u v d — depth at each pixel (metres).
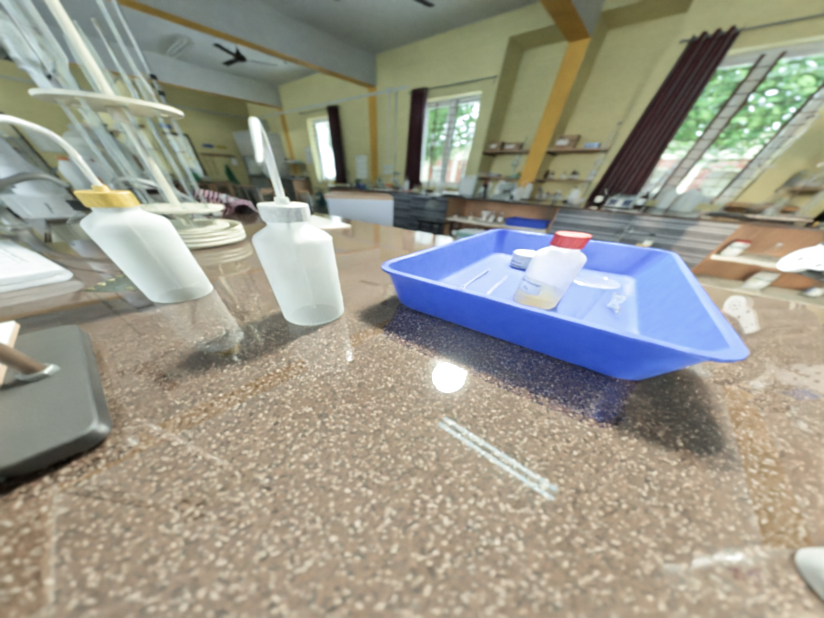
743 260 1.714
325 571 0.113
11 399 0.166
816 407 0.213
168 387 0.204
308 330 0.286
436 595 0.108
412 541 0.124
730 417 0.200
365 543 0.122
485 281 0.444
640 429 0.187
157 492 0.138
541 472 0.156
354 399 0.201
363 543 0.122
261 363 0.234
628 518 0.136
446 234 3.182
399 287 0.315
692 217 1.744
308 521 0.129
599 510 0.139
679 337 0.235
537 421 0.189
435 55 4.009
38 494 0.135
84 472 0.145
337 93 5.503
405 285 0.304
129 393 0.197
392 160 5.566
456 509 0.136
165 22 3.857
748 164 2.782
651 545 0.126
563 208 2.204
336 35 3.997
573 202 2.477
